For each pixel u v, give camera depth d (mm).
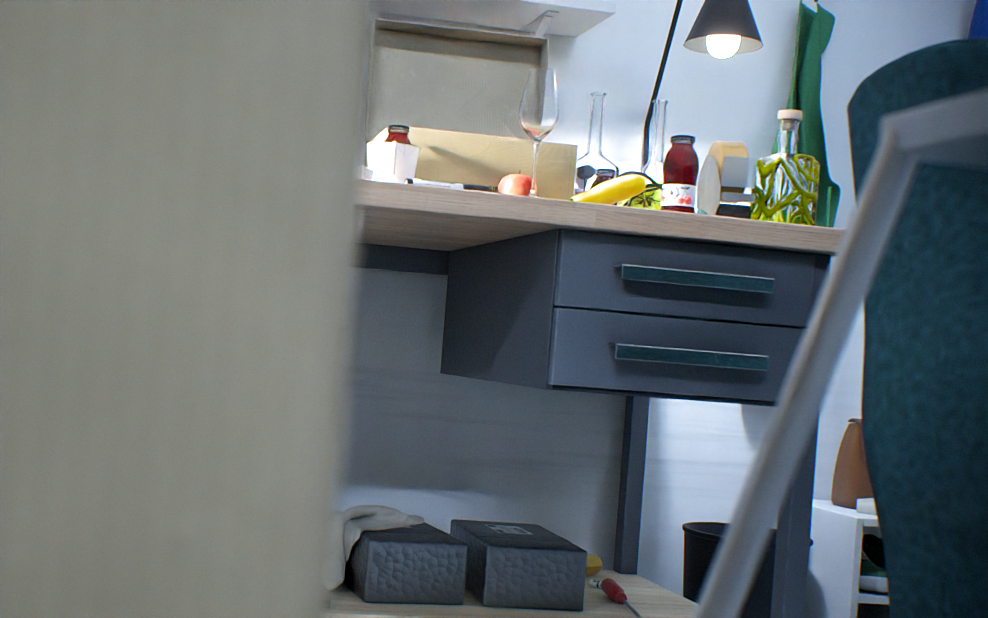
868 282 669
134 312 277
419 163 2203
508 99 2499
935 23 2883
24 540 272
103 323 275
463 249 2504
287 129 284
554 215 1925
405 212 1924
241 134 282
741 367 1977
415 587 2185
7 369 271
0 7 271
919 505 1380
